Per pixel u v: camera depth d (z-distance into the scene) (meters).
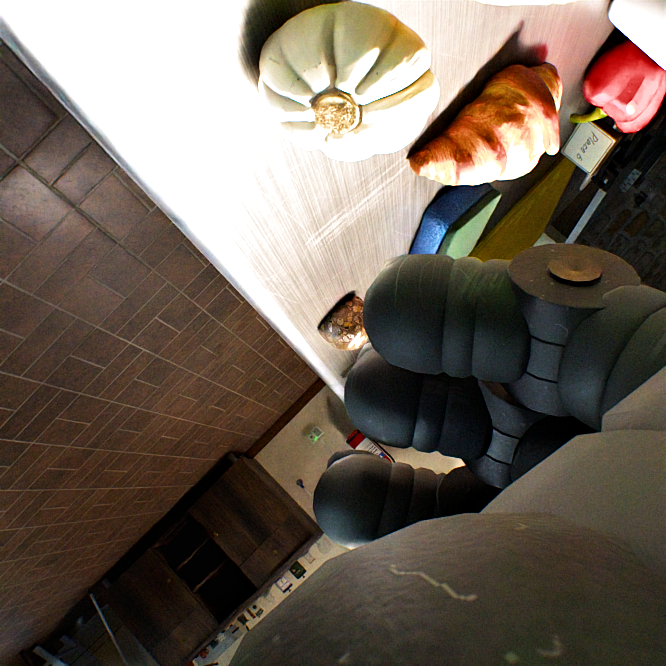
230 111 0.226
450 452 0.084
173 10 0.171
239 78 0.216
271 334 3.517
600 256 0.069
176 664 4.332
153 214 1.893
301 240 0.360
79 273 1.819
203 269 2.385
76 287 1.856
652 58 0.482
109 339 2.222
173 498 4.480
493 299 0.067
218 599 4.735
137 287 2.120
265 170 0.275
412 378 0.082
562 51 0.474
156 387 2.841
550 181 0.834
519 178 0.693
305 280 0.412
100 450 2.864
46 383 2.102
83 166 1.522
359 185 0.366
